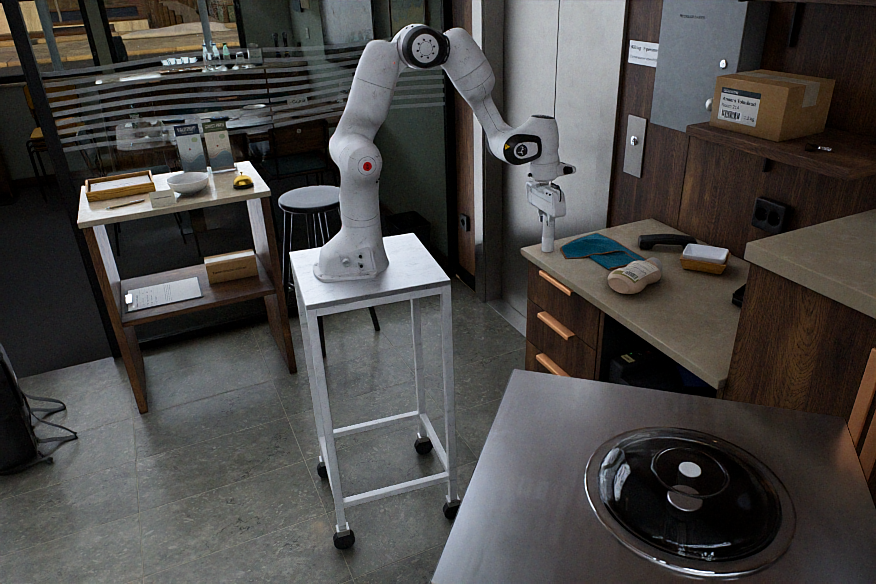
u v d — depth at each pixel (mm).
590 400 1143
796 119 1472
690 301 1696
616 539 873
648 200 2225
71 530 2264
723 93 1572
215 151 2905
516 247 3361
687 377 1756
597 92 2495
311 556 2126
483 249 3476
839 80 1528
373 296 1769
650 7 2019
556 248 2029
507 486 967
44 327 3566
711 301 1691
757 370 1307
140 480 2472
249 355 3229
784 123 1459
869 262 1139
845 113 1532
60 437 2699
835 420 1069
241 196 2620
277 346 3294
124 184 2730
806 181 1665
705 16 1734
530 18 2791
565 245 2009
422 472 2452
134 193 2674
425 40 1596
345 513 2286
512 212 3317
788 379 1242
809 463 984
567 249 1999
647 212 2243
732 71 1695
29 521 2308
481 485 971
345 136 1747
